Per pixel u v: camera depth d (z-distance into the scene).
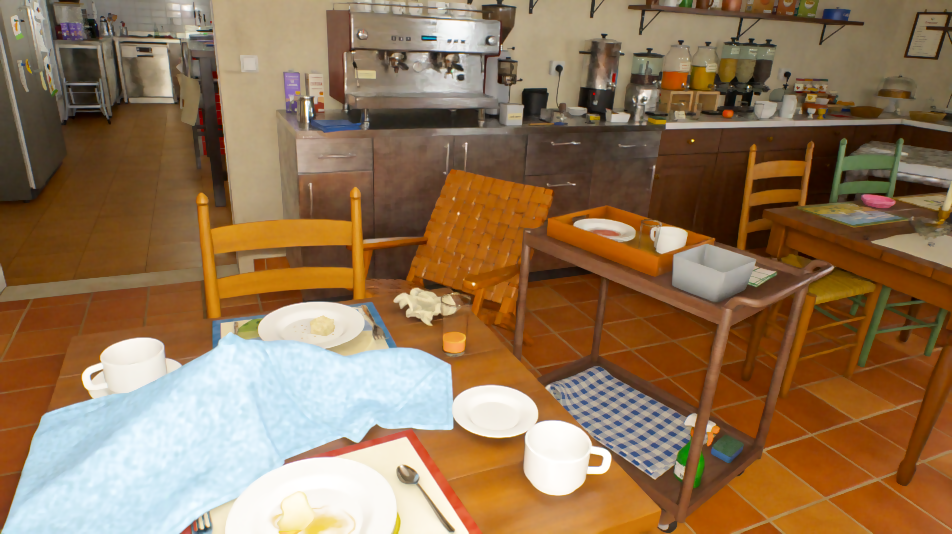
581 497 0.855
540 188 2.583
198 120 5.916
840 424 2.348
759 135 3.793
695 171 3.686
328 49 3.065
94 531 0.750
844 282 2.491
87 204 4.392
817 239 2.223
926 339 3.078
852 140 4.174
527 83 3.642
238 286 1.521
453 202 2.759
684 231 1.866
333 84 3.047
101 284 3.159
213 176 4.410
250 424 0.869
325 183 2.729
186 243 3.771
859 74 4.795
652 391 2.257
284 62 3.055
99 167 5.395
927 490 2.020
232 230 1.479
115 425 0.852
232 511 0.765
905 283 1.957
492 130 2.944
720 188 3.830
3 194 4.249
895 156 2.948
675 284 1.629
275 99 3.099
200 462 0.838
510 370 1.160
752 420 2.338
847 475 2.070
